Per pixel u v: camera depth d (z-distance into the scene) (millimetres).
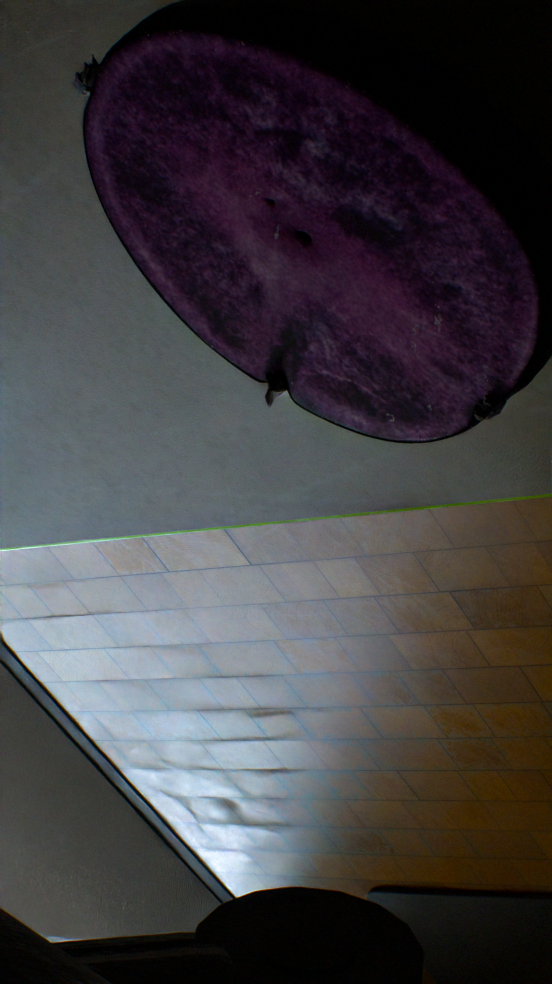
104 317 421
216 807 2295
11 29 364
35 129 383
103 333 425
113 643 2097
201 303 350
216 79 315
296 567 1846
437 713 1941
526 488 406
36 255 414
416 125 301
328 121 309
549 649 1780
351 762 2084
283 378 352
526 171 307
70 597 2061
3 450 476
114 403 443
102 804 2404
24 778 2441
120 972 121
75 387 444
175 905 2553
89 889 2631
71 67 366
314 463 430
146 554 1936
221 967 122
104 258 405
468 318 320
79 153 384
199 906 2524
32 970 89
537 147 335
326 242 326
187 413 435
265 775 2185
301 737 2087
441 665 1872
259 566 1870
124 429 449
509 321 316
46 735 2321
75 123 378
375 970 124
